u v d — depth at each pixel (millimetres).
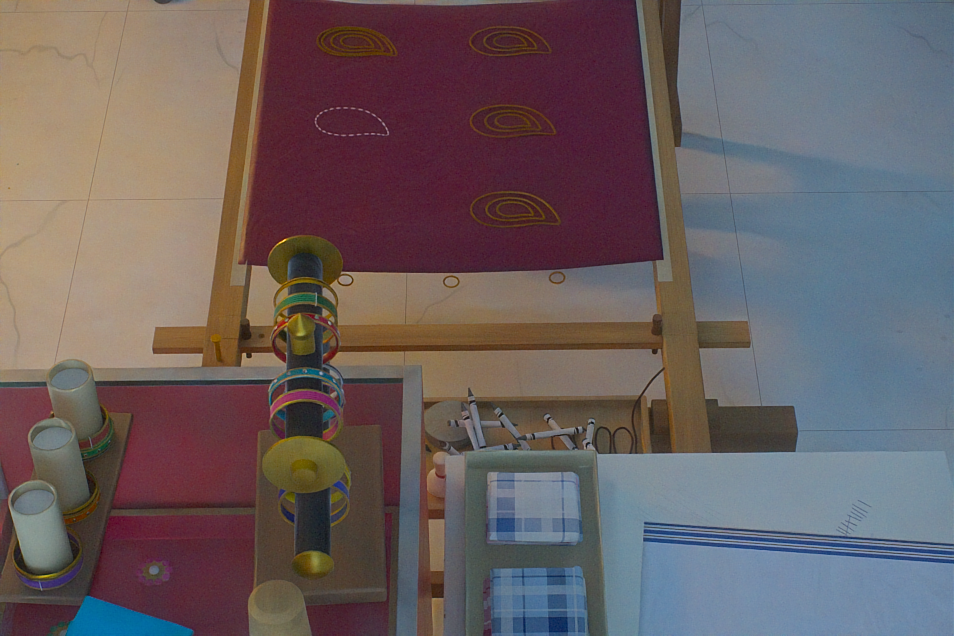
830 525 2186
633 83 2991
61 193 3747
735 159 3801
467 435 2501
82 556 1945
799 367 3402
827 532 2178
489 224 2775
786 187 3741
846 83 3968
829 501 2210
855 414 3322
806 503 2208
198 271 3588
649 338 2627
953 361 3409
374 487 2005
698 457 2259
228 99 3948
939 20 4118
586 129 2920
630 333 2634
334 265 1934
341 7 3154
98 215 3701
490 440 2525
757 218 3679
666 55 3474
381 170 2863
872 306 3508
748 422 2554
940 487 2224
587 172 2850
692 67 4010
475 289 3548
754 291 3538
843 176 3763
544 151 2889
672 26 3444
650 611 2103
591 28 3098
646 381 3381
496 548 2163
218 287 2679
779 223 3668
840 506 2205
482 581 2130
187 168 3796
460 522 2193
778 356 3421
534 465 2245
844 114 3897
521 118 2946
